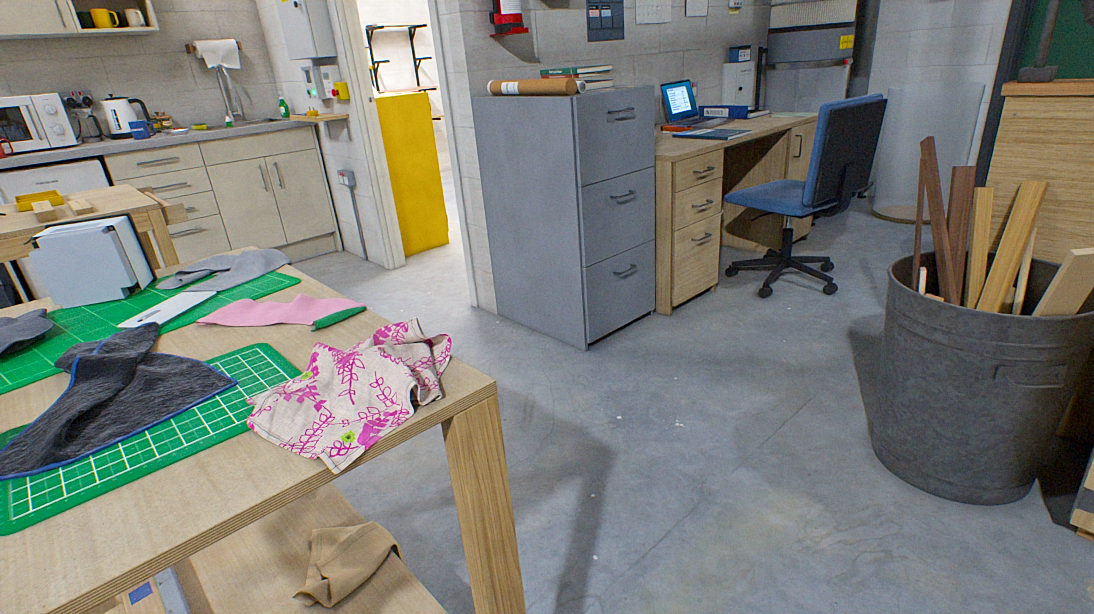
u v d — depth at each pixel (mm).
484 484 707
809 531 1460
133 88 3452
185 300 963
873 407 1913
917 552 1378
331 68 3181
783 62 3560
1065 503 1480
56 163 2928
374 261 3728
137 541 480
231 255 1150
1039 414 1361
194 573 1262
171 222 1902
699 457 1750
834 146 2396
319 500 1446
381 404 639
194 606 1182
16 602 432
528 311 2626
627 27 2950
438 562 1459
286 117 3834
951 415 1426
